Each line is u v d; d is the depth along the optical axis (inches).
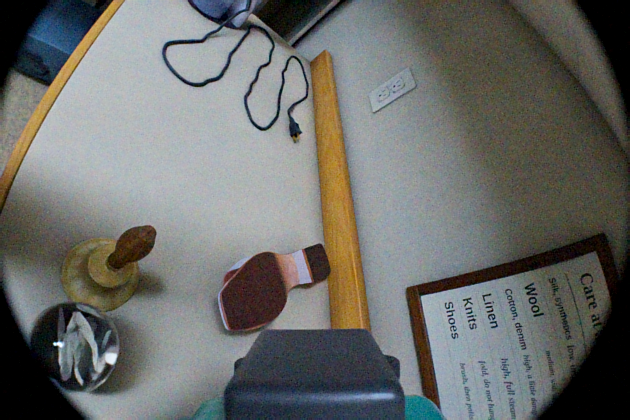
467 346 14.56
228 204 17.96
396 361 4.96
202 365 12.84
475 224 16.94
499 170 16.98
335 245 22.65
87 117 13.31
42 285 9.45
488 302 14.67
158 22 19.44
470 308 15.21
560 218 13.76
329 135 28.18
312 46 40.06
